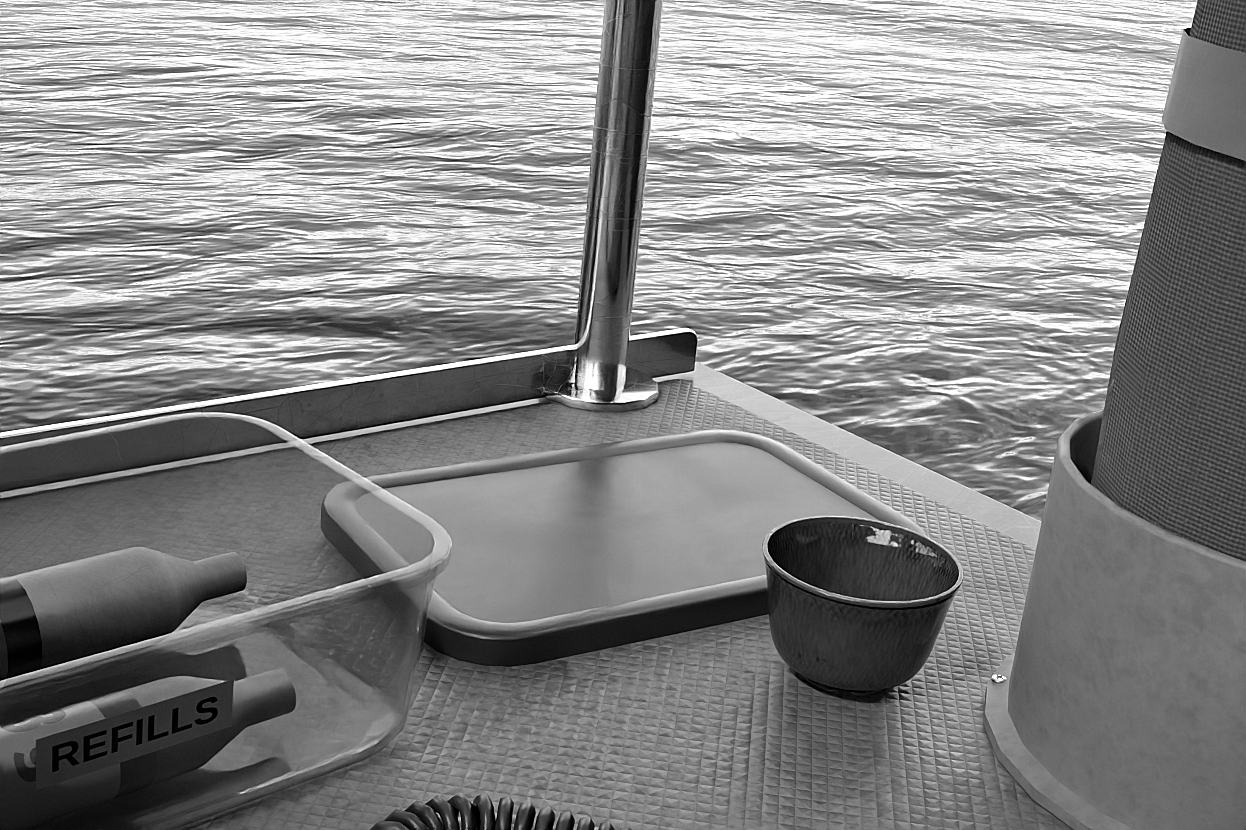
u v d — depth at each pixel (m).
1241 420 0.404
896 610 0.474
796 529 0.523
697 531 0.587
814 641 0.486
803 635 0.488
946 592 0.483
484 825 0.400
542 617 0.513
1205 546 0.418
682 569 0.556
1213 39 0.407
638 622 0.520
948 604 0.489
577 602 0.526
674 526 0.589
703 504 0.611
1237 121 0.395
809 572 0.529
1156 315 0.427
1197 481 0.417
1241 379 0.403
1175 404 0.420
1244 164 0.396
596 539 0.572
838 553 0.530
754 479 0.639
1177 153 0.423
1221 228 0.403
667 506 0.606
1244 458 0.405
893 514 0.615
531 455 0.636
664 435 0.671
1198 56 0.411
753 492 0.627
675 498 0.614
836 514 0.614
